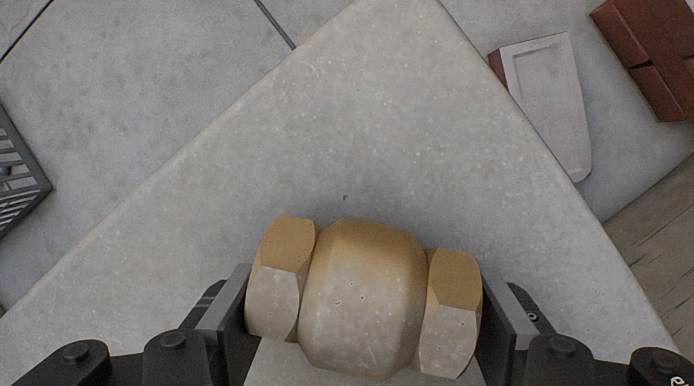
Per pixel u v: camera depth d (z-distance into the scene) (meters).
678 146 0.688
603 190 0.714
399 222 0.129
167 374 0.071
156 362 0.074
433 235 0.129
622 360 0.128
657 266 0.528
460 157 0.125
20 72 0.797
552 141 0.644
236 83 0.754
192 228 0.137
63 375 0.069
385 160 0.127
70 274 0.144
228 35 0.744
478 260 0.128
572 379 0.067
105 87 0.782
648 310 0.126
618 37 0.639
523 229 0.126
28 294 0.150
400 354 0.094
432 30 0.120
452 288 0.098
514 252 0.127
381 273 0.095
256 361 0.141
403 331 0.092
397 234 0.105
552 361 0.073
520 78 0.636
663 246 0.551
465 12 0.697
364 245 0.099
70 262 0.144
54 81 0.792
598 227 0.124
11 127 0.803
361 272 0.095
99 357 0.075
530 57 0.630
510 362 0.085
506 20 0.692
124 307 0.144
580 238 0.124
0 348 0.154
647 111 0.686
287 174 0.131
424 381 0.136
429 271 0.101
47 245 0.845
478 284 0.100
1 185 0.834
